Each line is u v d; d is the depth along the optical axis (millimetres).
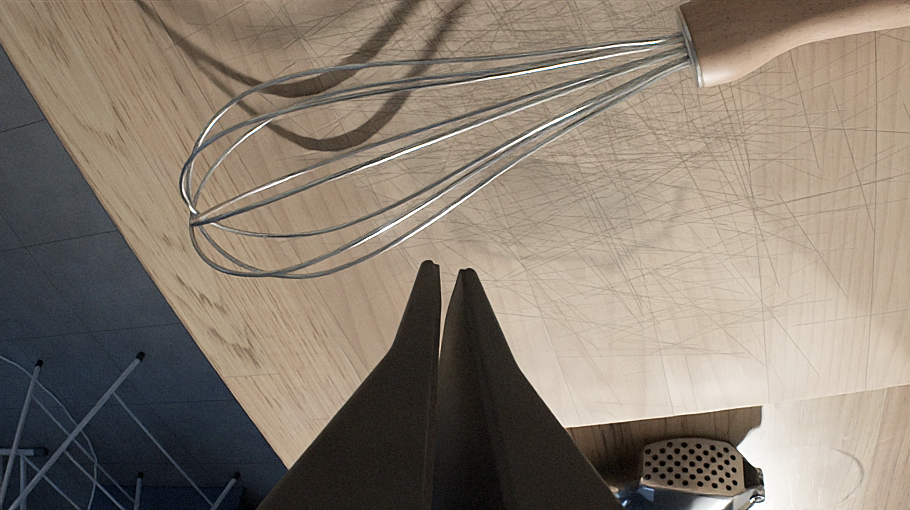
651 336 297
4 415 2290
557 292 288
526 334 306
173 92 276
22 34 266
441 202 267
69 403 2164
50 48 269
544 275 283
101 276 1749
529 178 255
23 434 2352
